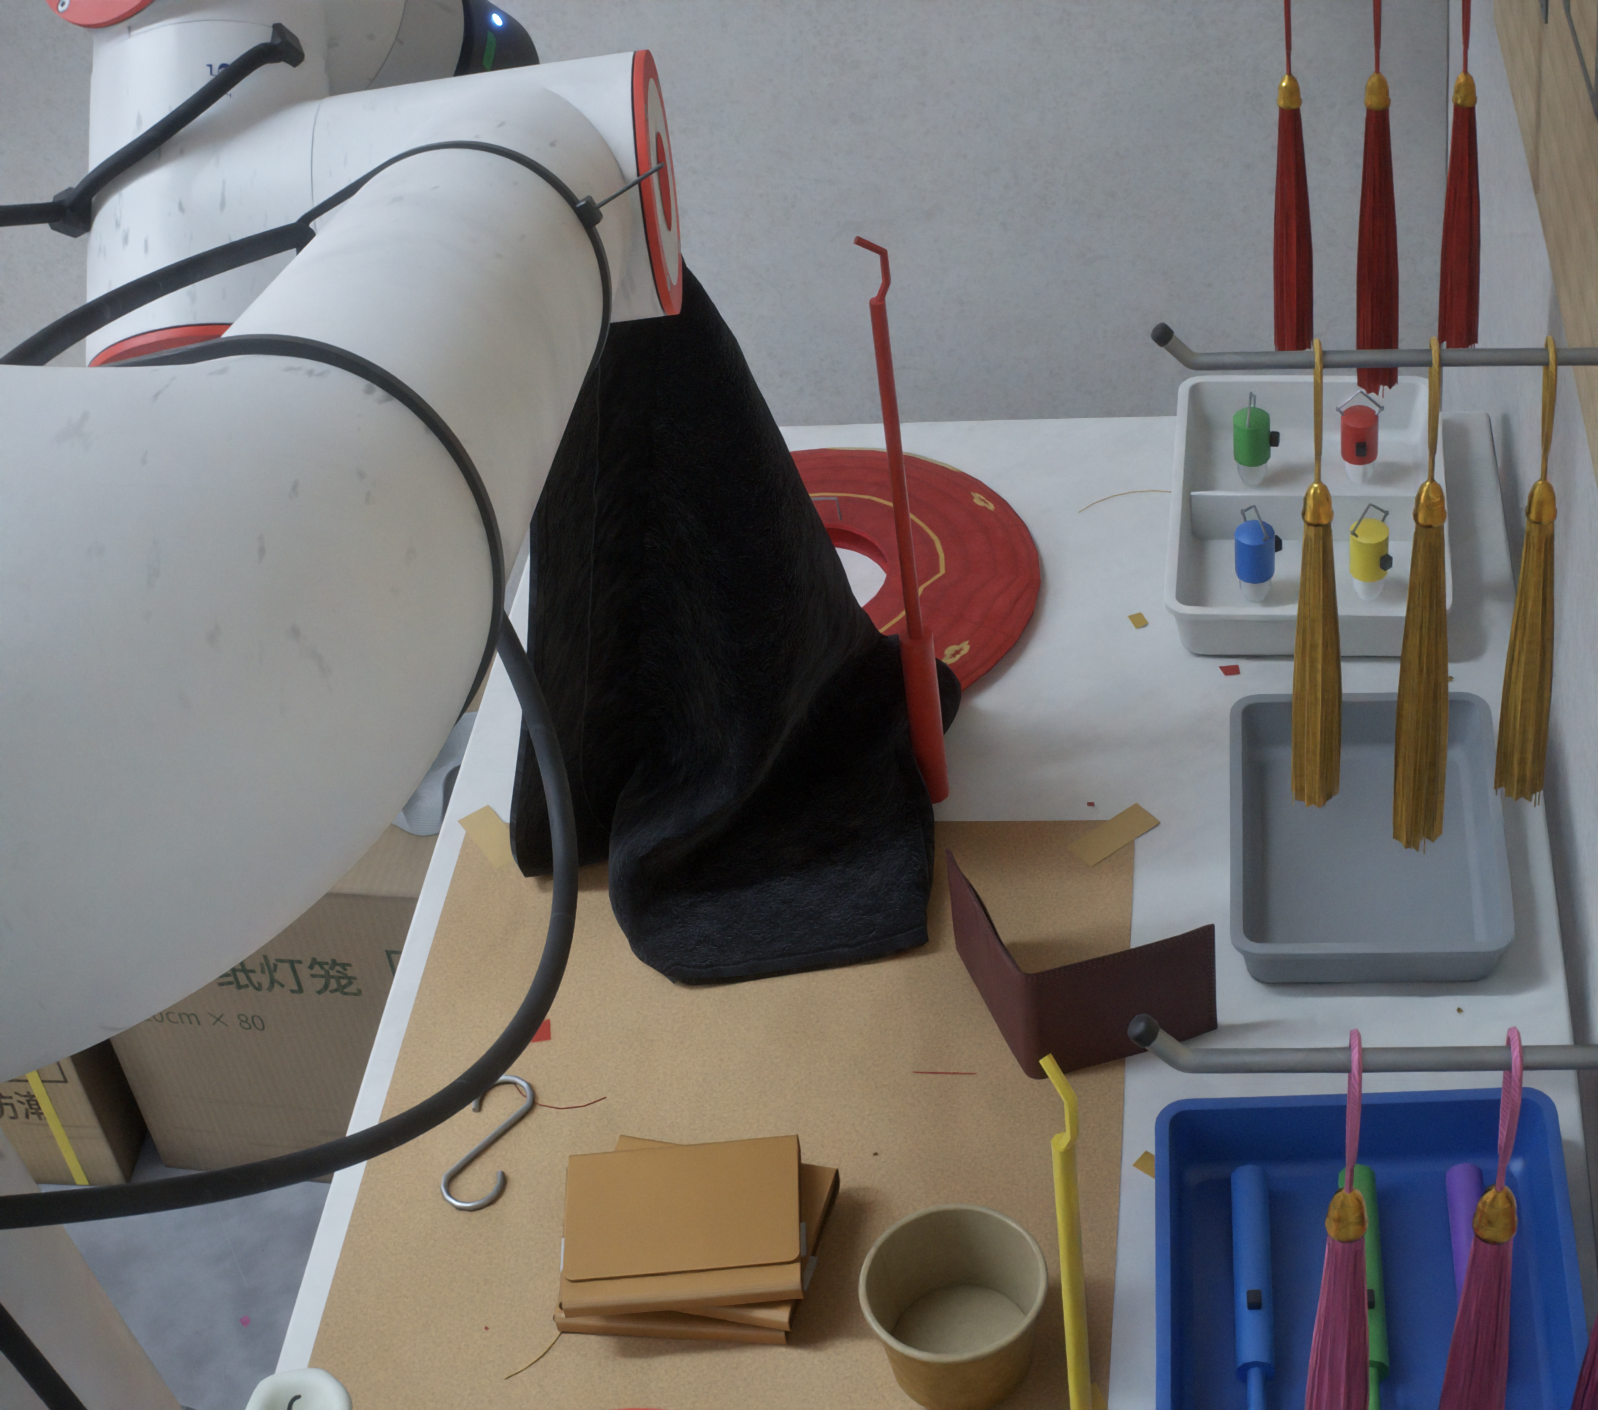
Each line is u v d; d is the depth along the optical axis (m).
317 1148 0.534
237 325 0.486
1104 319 1.859
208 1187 0.508
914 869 1.173
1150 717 1.260
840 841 1.207
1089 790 1.226
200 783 0.371
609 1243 1.006
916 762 1.220
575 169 0.670
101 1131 2.073
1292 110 1.098
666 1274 0.994
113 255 0.739
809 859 1.200
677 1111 1.104
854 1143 1.079
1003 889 1.182
